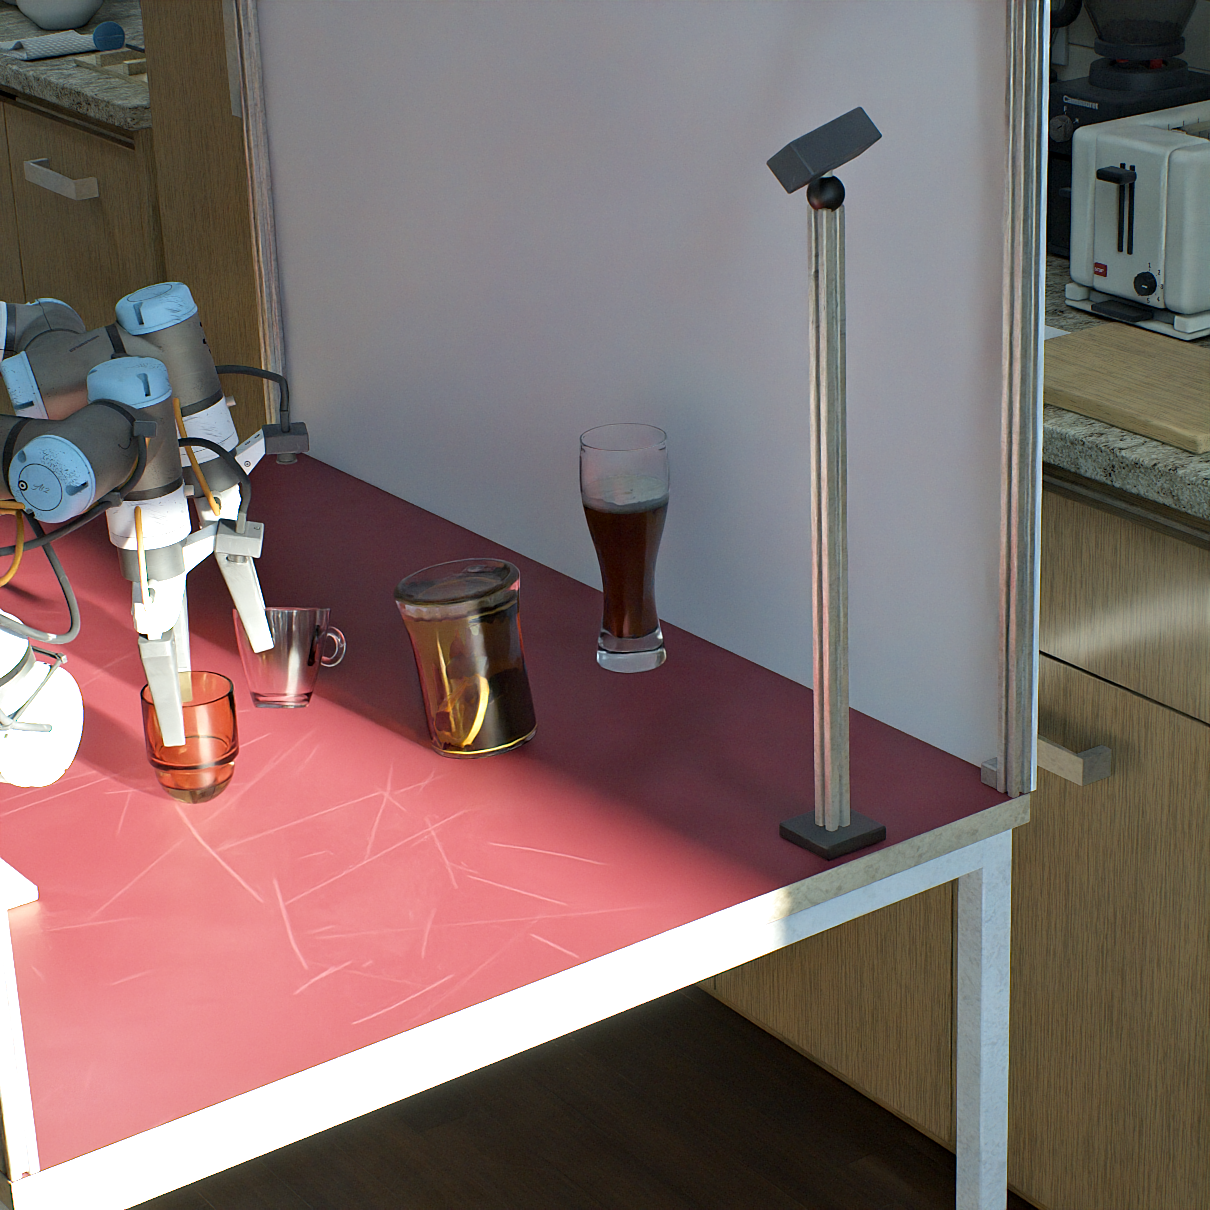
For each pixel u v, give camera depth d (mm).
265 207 3124
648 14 2503
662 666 2614
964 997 2416
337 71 2948
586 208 2651
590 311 2686
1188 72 3044
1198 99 3025
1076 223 2880
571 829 2314
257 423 3953
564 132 2649
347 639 2702
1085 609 2629
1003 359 2216
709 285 2528
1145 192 2790
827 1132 3231
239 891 2237
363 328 3033
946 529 2351
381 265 2972
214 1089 1967
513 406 2834
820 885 2232
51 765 2133
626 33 2536
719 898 2196
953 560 2353
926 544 2376
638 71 2535
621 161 2589
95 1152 1902
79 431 2174
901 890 2302
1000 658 2305
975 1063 2426
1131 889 2669
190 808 2377
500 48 2699
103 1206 1930
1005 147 2156
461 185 2812
